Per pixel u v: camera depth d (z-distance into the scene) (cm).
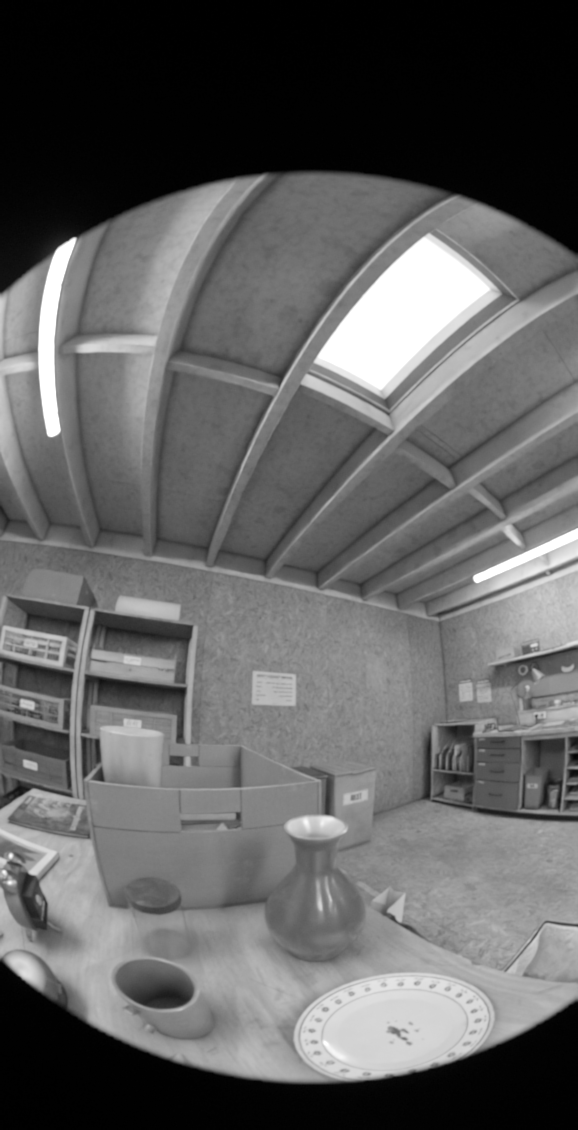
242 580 260.4
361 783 205.9
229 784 79.4
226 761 81.2
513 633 280.9
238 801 36.7
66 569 179.0
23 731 129.9
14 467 90.8
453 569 277.5
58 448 90.9
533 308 29.6
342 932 18.3
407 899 105.8
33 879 11.1
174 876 27.5
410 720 316.9
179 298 40.7
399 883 125.3
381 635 326.7
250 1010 7.6
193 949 16.9
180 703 206.5
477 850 145.3
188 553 239.7
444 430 123.2
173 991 7.2
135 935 15.6
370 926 25.1
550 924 23.0
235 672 235.7
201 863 30.4
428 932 71.7
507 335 47.7
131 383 84.5
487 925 62.3
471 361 67.5
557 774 191.9
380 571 298.1
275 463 156.8
